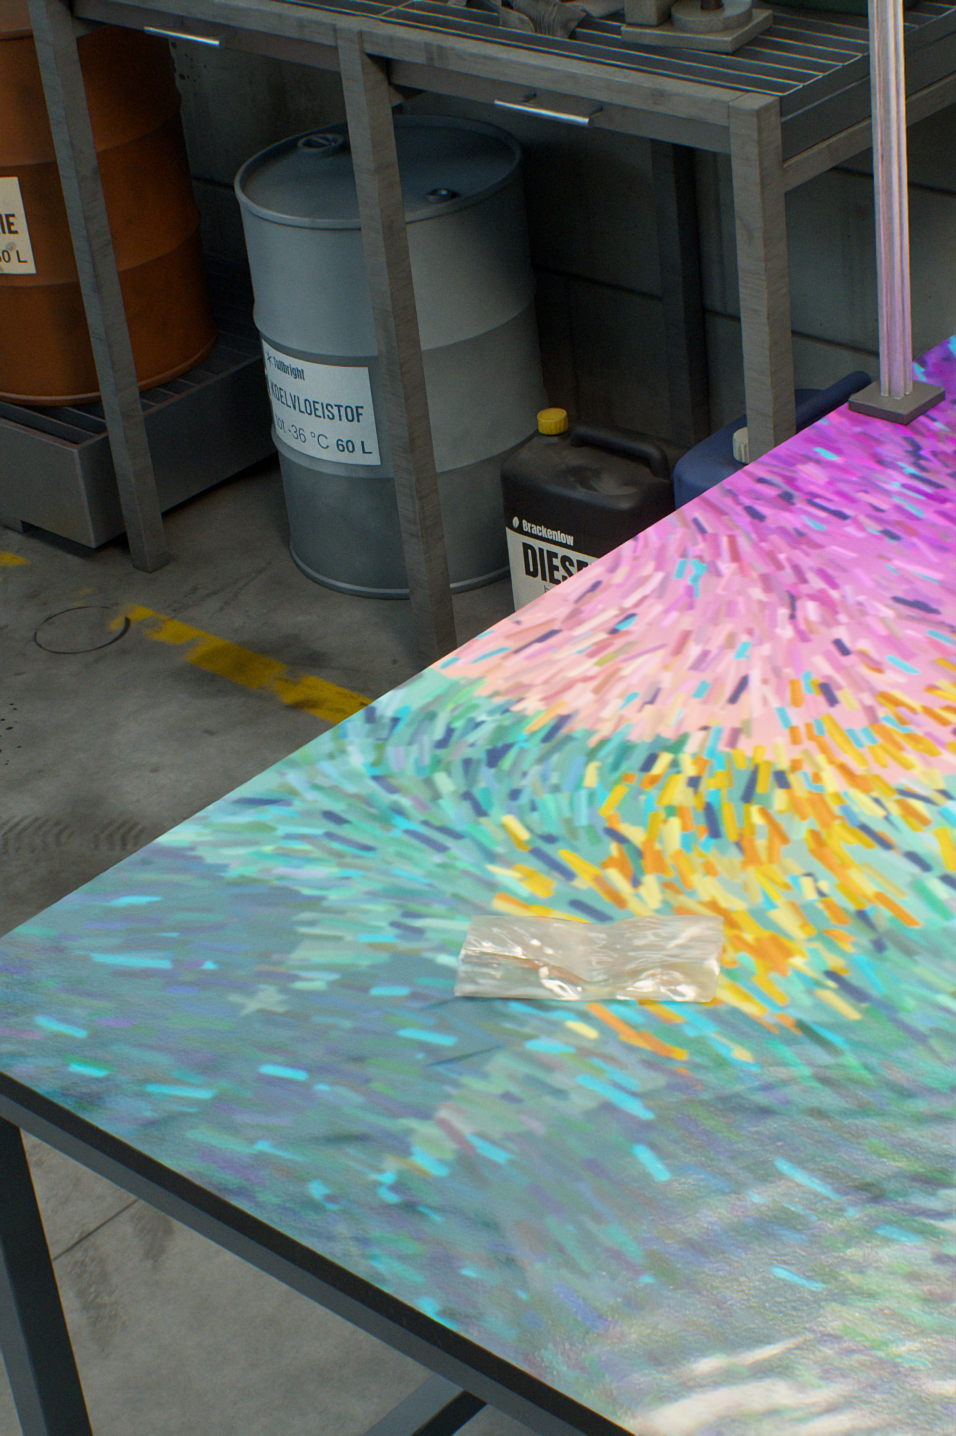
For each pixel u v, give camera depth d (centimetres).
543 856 189.4
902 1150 160.4
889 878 183.2
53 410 422.3
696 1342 149.1
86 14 372.3
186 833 196.4
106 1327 278.3
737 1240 155.4
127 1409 268.4
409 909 185.7
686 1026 172.1
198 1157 166.3
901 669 205.3
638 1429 144.2
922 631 209.6
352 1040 174.3
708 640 211.7
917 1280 151.3
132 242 411.4
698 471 347.5
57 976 183.4
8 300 413.1
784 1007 172.7
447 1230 158.6
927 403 240.5
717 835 189.4
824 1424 143.2
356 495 392.7
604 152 395.0
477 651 213.9
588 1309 152.0
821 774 194.5
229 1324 276.9
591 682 208.2
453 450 388.8
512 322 386.9
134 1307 280.4
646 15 314.4
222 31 354.7
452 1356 153.0
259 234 380.7
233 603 403.7
